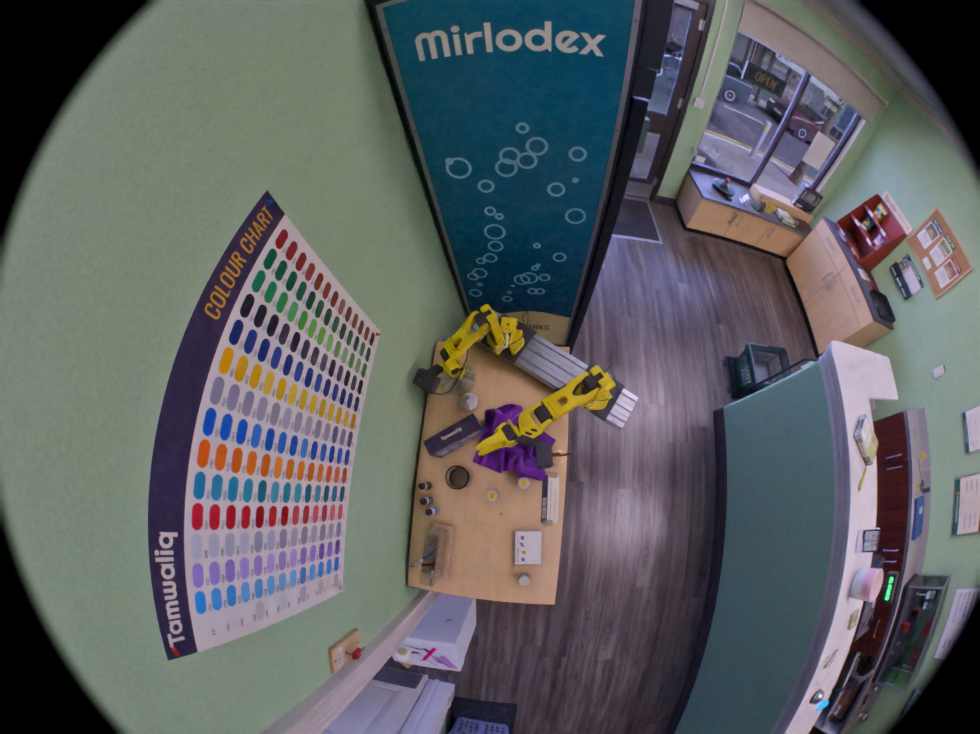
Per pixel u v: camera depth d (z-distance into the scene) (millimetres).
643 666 1239
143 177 80
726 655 917
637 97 430
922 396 648
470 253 1042
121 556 73
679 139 1711
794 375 1009
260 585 257
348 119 359
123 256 91
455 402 965
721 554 1367
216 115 126
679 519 1574
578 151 602
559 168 663
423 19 271
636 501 1643
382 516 676
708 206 1928
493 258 1062
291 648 271
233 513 243
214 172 164
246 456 279
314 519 410
